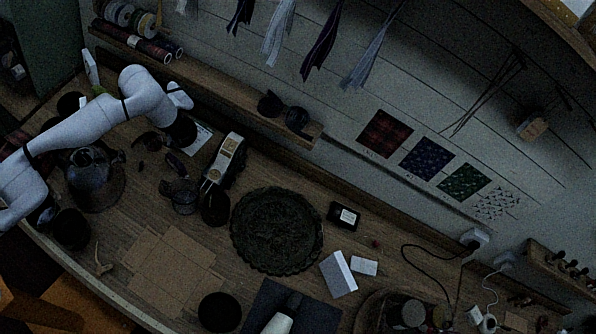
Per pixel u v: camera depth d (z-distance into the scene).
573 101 0.579
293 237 1.034
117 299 0.741
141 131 1.064
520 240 1.012
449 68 0.684
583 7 0.339
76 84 1.058
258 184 1.104
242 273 0.916
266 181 1.121
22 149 0.410
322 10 0.706
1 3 0.743
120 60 1.120
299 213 1.090
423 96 0.768
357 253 1.073
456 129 0.763
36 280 1.284
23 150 0.408
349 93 0.852
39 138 0.434
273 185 1.121
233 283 0.890
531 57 0.568
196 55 0.953
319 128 0.955
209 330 0.727
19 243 1.341
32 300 0.790
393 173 1.032
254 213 1.039
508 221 0.943
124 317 1.387
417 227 1.153
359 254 1.073
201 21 0.849
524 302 1.143
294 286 0.943
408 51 0.699
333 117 0.934
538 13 0.368
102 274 0.762
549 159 0.717
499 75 0.637
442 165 0.898
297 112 0.939
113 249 0.815
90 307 1.339
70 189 0.773
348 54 0.768
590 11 0.441
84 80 1.092
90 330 1.270
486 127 0.748
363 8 0.665
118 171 0.889
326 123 0.961
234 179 1.025
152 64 0.900
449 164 0.885
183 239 0.911
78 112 0.488
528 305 1.167
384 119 0.867
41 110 0.951
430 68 0.706
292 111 0.941
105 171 0.814
